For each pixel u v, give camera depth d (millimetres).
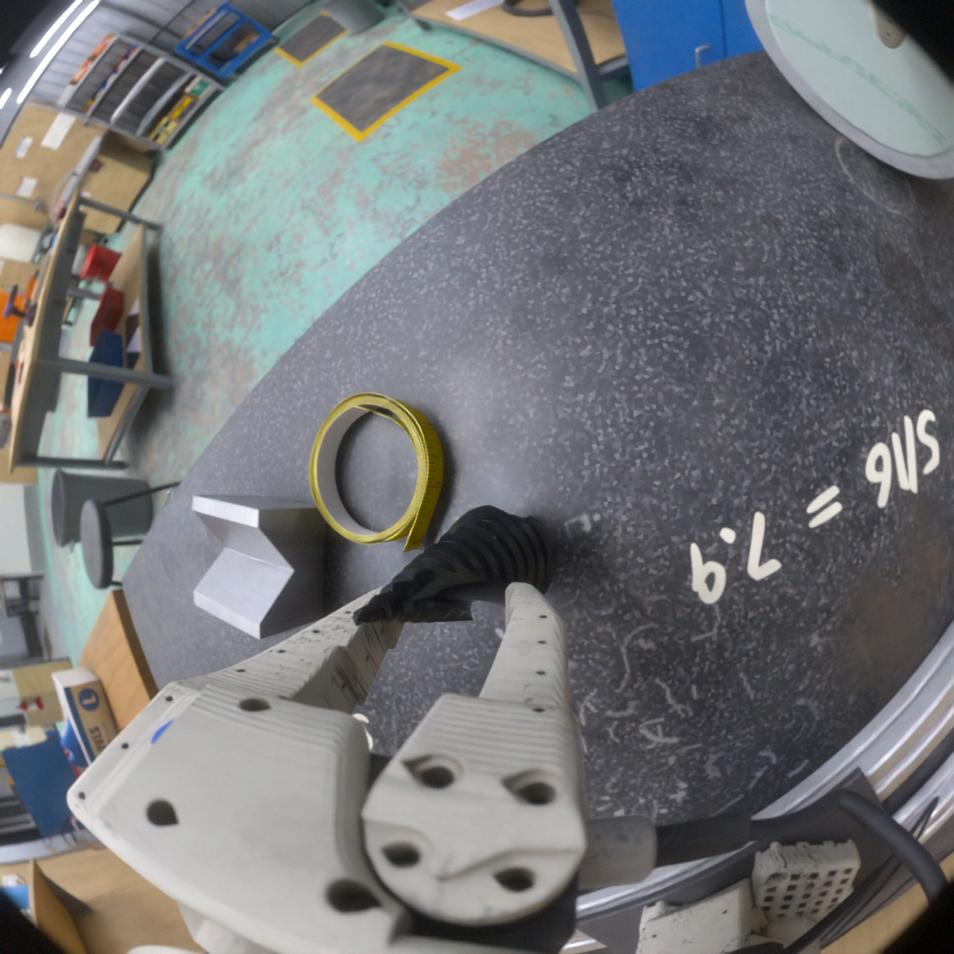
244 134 1887
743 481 137
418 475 173
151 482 1949
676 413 148
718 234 138
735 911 56
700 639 141
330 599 209
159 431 1919
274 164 1668
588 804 153
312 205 1500
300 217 1524
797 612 125
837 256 115
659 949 58
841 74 59
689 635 143
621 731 151
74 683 413
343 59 1575
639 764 146
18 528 3391
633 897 124
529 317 171
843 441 119
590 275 161
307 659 73
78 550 2747
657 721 145
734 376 138
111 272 2315
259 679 64
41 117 990
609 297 158
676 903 97
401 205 1310
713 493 142
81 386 2822
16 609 4969
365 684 85
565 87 1066
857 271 111
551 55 882
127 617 398
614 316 157
